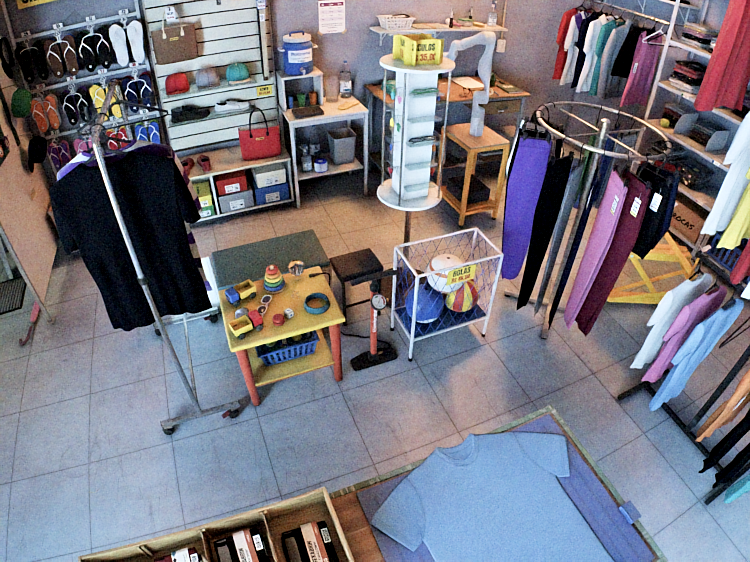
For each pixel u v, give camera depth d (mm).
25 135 2685
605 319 2842
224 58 3112
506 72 4169
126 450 2034
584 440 2176
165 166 1427
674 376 2017
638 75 3421
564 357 2596
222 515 1840
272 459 2069
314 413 2277
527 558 1100
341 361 2348
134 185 1415
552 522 1176
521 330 2755
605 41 3528
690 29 2898
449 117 4251
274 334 2027
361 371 2492
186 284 1716
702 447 2077
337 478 2014
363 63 3595
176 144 3358
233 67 3046
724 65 1405
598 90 3674
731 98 1550
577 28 3764
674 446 2127
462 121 4336
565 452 1346
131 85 2852
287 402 2319
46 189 2991
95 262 1505
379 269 2573
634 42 3326
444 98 3484
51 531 1671
